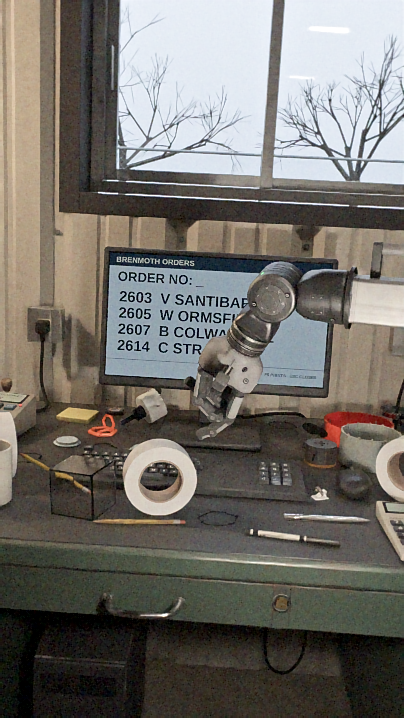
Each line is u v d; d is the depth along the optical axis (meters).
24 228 1.793
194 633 2.005
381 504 1.231
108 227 1.782
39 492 1.274
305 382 1.580
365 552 1.116
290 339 1.571
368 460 1.442
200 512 1.226
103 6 1.789
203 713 1.839
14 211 1.786
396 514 1.211
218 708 1.860
